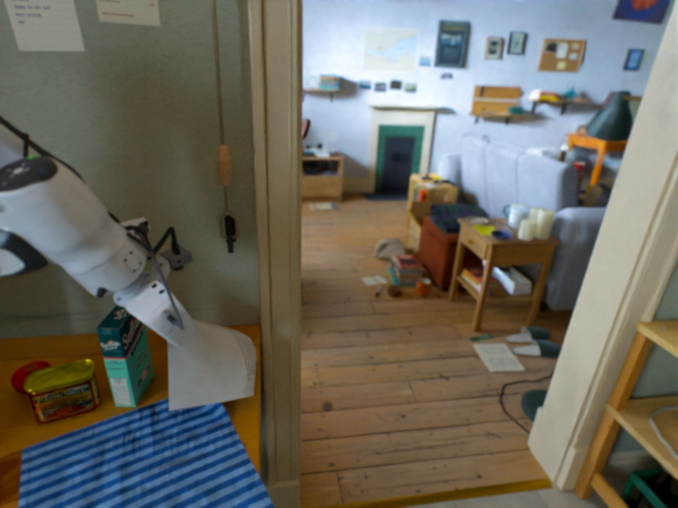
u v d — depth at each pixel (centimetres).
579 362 132.6
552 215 212.0
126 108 77.9
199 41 75.2
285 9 73.6
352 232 370.8
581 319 131.2
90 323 94.9
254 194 88.3
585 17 449.4
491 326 238.5
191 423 72.3
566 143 507.0
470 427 169.2
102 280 52.2
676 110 99.1
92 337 94.2
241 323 100.9
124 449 66.9
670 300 119.1
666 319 122.0
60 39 71.9
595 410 131.6
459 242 247.9
